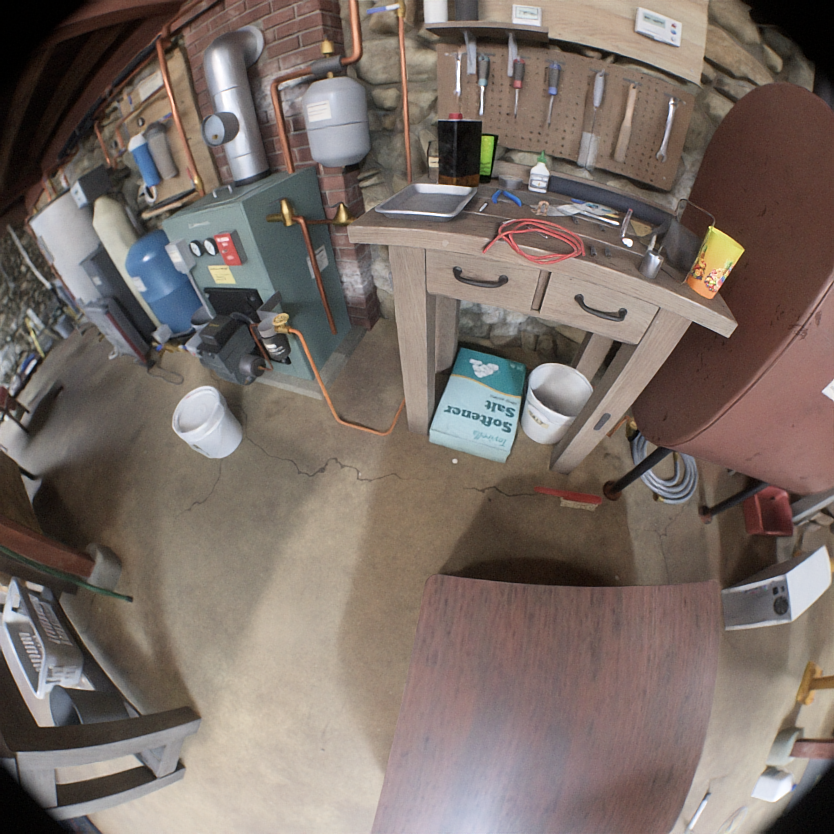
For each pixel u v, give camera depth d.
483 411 1.178
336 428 1.283
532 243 0.456
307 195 0.897
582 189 0.629
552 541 0.986
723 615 0.704
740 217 0.338
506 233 0.459
